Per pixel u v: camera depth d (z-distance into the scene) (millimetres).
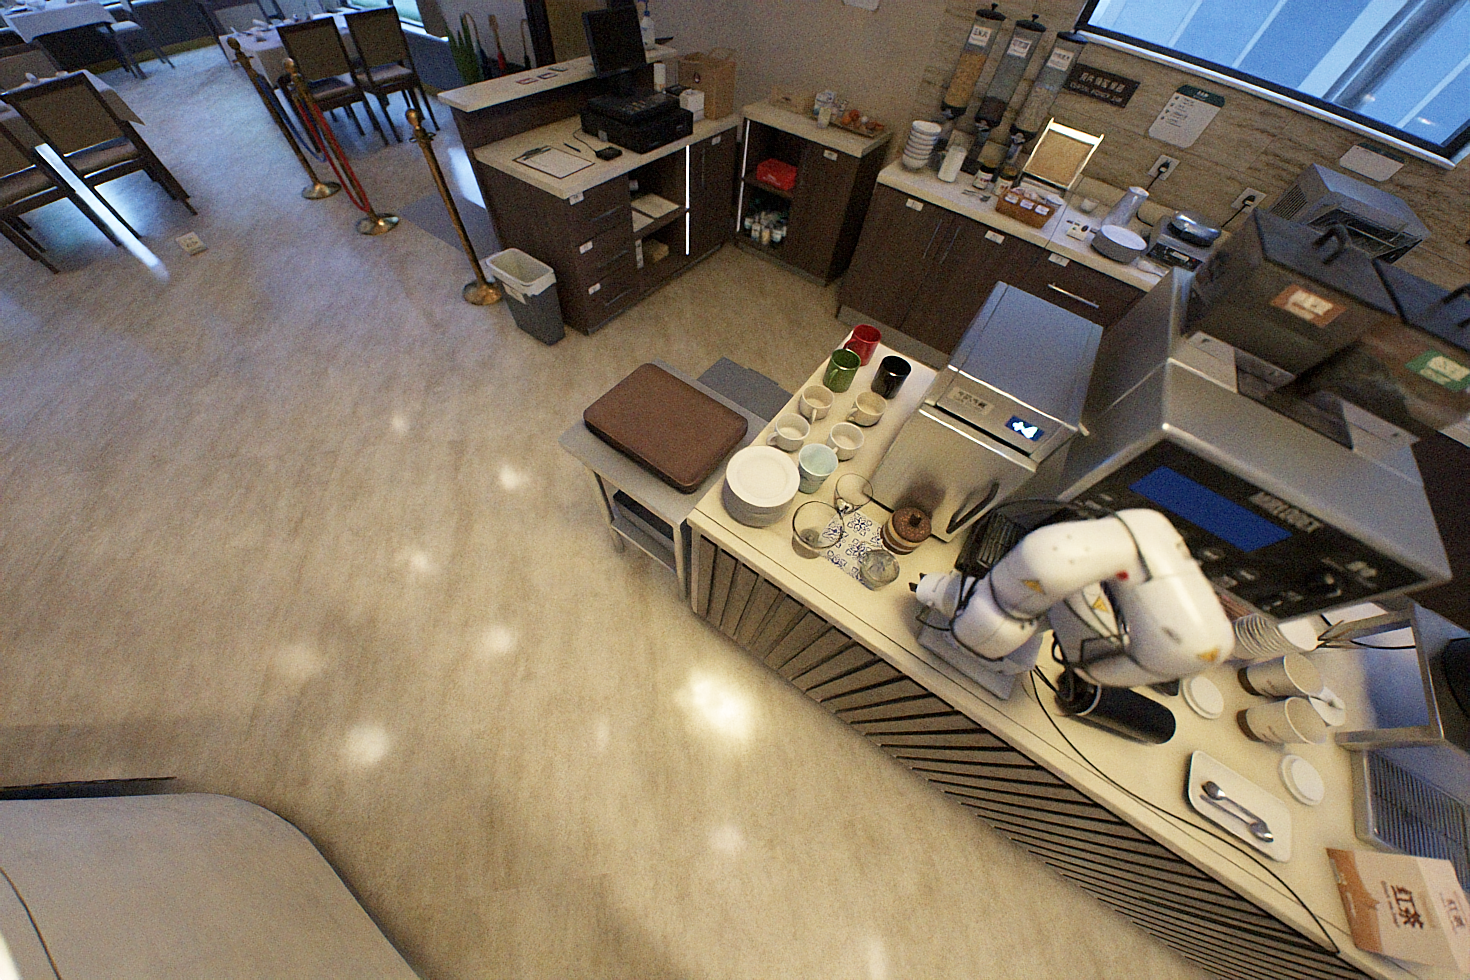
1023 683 795
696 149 2334
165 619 1483
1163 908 926
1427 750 763
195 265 2619
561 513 1886
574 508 1905
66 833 699
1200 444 483
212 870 845
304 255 2750
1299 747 758
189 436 1921
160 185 2947
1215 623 376
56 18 3719
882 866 1306
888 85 2297
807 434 1003
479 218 3129
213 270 2603
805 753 1466
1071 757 729
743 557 898
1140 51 1686
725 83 2278
